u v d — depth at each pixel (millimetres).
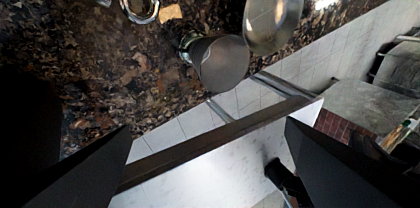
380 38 2746
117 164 70
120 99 192
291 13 238
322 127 2207
